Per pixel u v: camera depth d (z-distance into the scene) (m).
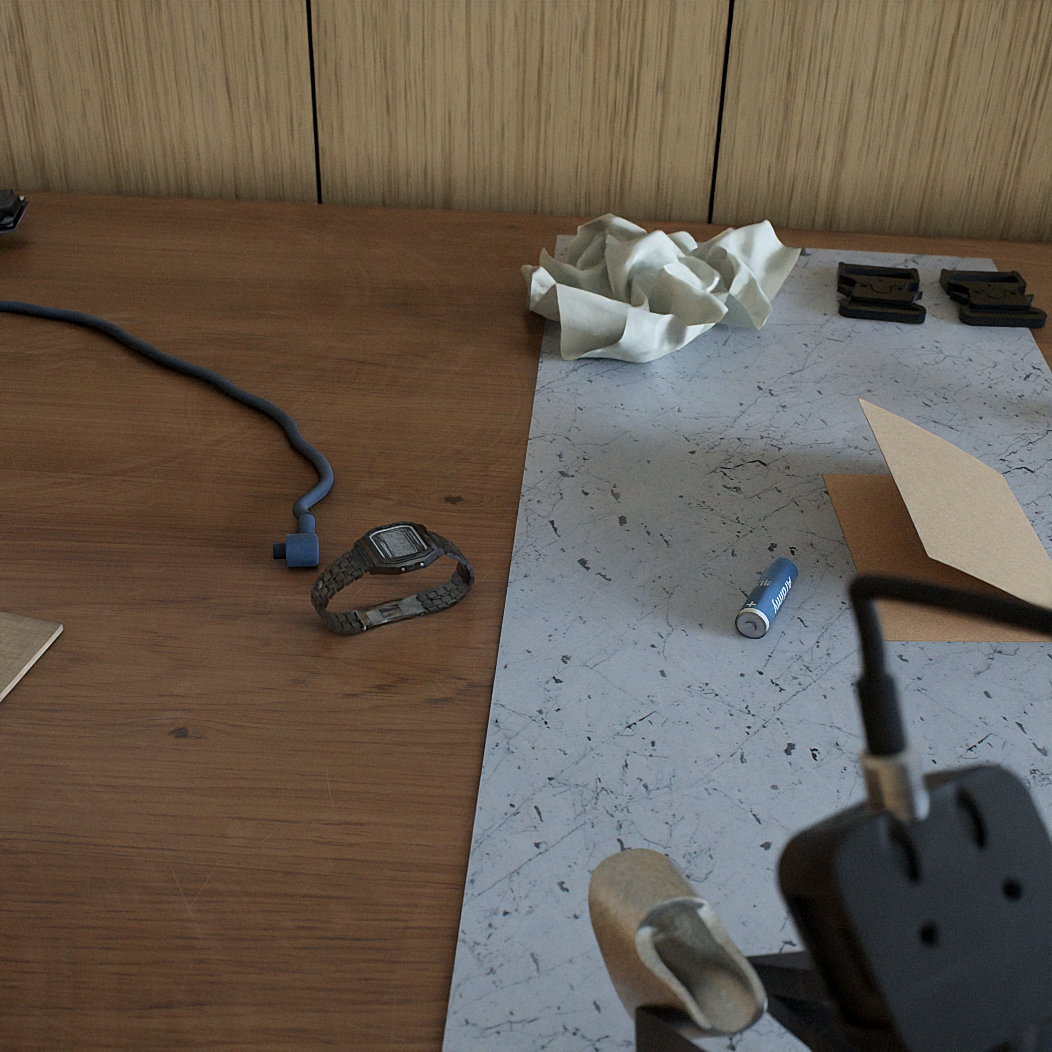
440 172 1.096
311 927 0.504
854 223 1.095
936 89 1.031
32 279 0.969
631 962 0.399
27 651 0.623
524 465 0.777
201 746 0.581
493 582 0.684
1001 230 1.089
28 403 0.822
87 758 0.573
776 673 0.630
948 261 1.036
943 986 0.246
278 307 0.940
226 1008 0.474
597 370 0.873
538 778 0.570
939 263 1.032
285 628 0.649
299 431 0.802
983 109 1.036
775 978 0.389
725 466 0.780
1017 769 0.581
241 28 1.043
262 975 0.486
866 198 1.083
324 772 0.571
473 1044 0.464
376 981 0.485
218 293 0.957
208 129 1.090
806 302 0.967
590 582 0.685
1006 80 1.023
